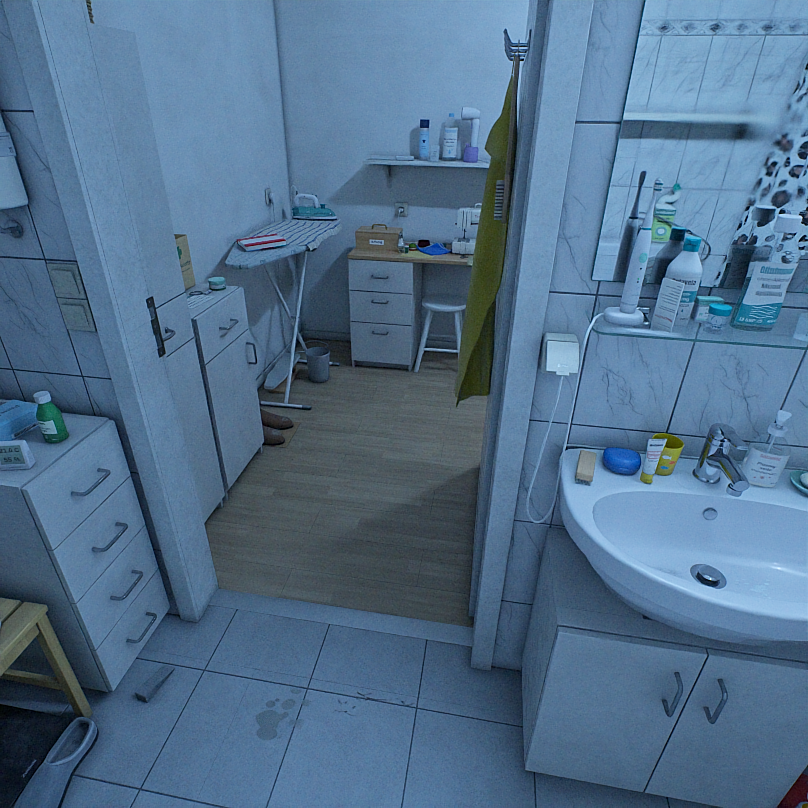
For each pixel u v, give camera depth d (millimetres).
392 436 2809
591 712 1187
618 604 1139
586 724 1211
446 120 3132
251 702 1549
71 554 1291
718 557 1111
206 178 2482
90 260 1186
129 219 1261
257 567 2000
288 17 3015
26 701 1542
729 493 997
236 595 1880
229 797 1336
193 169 2370
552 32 846
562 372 1021
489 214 1622
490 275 1699
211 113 2471
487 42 2914
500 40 2900
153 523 1578
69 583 1293
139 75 1496
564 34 845
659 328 969
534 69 1026
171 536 1593
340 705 1545
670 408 1140
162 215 1660
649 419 1161
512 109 1265
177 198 2273
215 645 1710
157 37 2046
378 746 1447
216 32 2447
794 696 1055
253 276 3073
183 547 1646
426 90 3075
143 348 1359
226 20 2522
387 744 1452
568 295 1060
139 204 1548
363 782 1370
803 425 1108
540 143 925
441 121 3139
